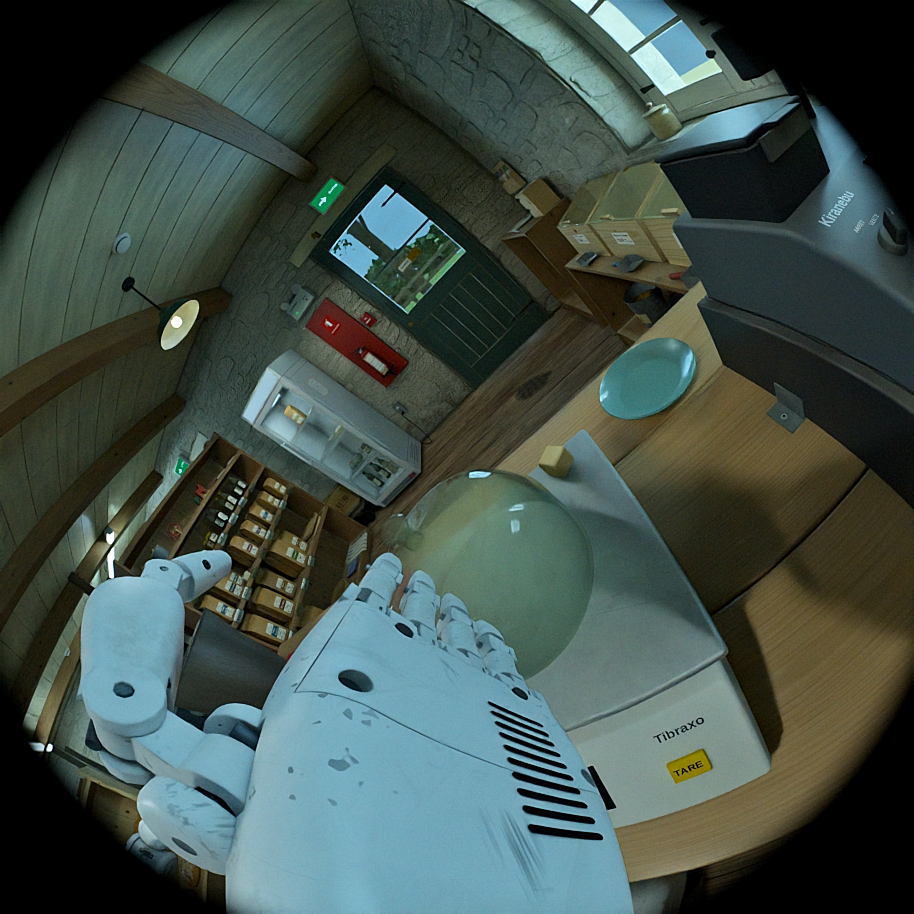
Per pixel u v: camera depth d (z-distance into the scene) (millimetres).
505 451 2347
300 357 2931
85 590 1941
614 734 156
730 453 271
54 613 1529
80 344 1041
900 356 73
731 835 80
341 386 3162
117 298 1230
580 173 1326
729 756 106
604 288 1713
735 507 242
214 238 1841
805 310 142
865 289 78
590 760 158
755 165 98
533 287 2843
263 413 2667
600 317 2169
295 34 668
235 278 2494
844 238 80
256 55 653
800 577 163
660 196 766
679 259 838
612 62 624
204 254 1877
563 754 54
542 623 237
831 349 137
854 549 131
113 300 1203
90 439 1672
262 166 1621
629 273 1090
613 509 248
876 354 94
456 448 2973
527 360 2881
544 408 2268
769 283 162
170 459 3496
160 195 994
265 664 610
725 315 240
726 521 243
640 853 113
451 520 610
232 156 1256
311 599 2605
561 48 618
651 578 191
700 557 248
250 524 2323
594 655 189
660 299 1464
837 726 77
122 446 2170
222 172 1308
